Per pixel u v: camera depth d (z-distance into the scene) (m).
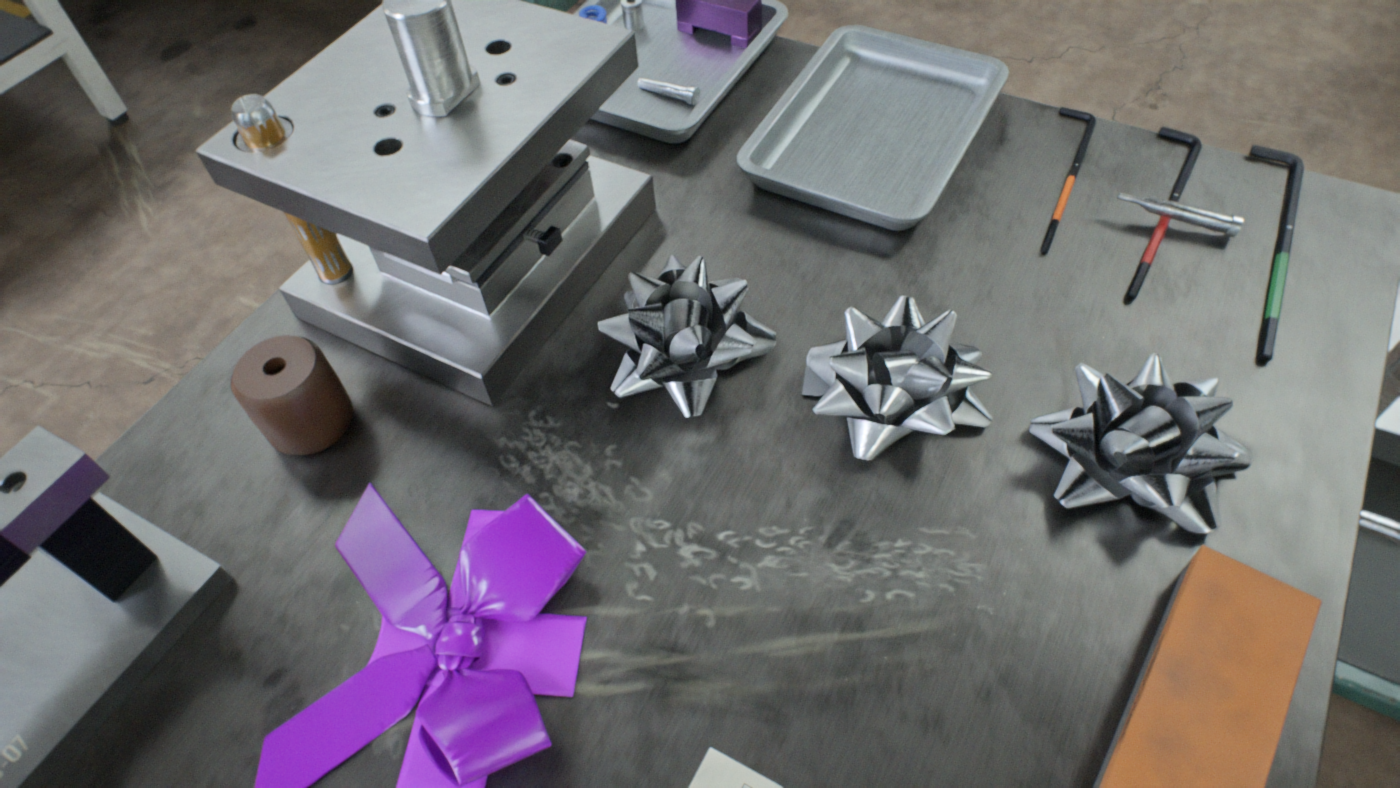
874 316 0.543
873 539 0.457
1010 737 0.397
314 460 0.506
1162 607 0.427
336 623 0.448
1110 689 0.407
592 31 0.509
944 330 0.484
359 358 0.548
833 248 0.578
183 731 0.421
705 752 0.401
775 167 0.620
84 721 0.416
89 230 1.776
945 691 0.411
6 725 0.413
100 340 1.602
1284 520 0.450
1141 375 0.466
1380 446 1.056
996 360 0.518
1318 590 0.428
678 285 0.533
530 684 0.422
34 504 0.388
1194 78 1.846
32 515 0.389
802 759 0.397
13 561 0.372
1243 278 0.543
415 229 0.422
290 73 2.050
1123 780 0.361
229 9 2.226
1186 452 0.463
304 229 0.512
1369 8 1.949
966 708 0.406
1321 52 1.871
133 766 0.413
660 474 0.486
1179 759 0.364
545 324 0.537
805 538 0.460
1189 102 1.803
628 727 0.410
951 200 0.597
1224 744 0.367
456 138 0.460
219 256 1.711
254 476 0.502
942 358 0.495
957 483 0.473
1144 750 0.367
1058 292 0.545
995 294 0.547
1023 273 0.556
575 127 0.491
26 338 1.616
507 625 0.439
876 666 0.419
